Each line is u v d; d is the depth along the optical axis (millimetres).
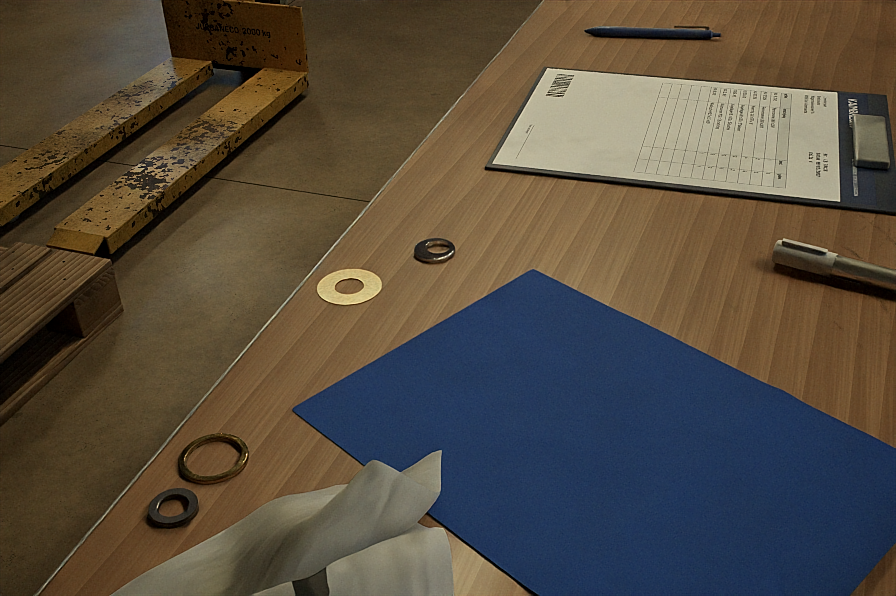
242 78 3525
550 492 530
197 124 3014
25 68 3665
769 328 645
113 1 4271
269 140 3106
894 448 550
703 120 894
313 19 4008
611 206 780
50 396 2117
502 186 812
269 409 594
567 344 636
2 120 3291
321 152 3027
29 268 2276
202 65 3406
